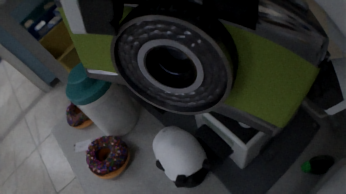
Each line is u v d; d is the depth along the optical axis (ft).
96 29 0.180
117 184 1.569
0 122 9.487
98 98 1.278
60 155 6.380
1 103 10.232
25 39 1.510
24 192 6.793
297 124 0.923
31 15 3.509
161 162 1.194
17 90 9.667
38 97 8.254
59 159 6.349
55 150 6.578
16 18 5.351
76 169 1.833
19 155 7.617
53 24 2.529
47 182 6.329
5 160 8.079
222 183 1.145
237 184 1.089
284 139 0.967
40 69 7.134
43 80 7.528
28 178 6.895
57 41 2.520
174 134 1.140
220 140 1.081
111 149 1.536
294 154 0.911
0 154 8.466
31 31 3.042
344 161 0.360
